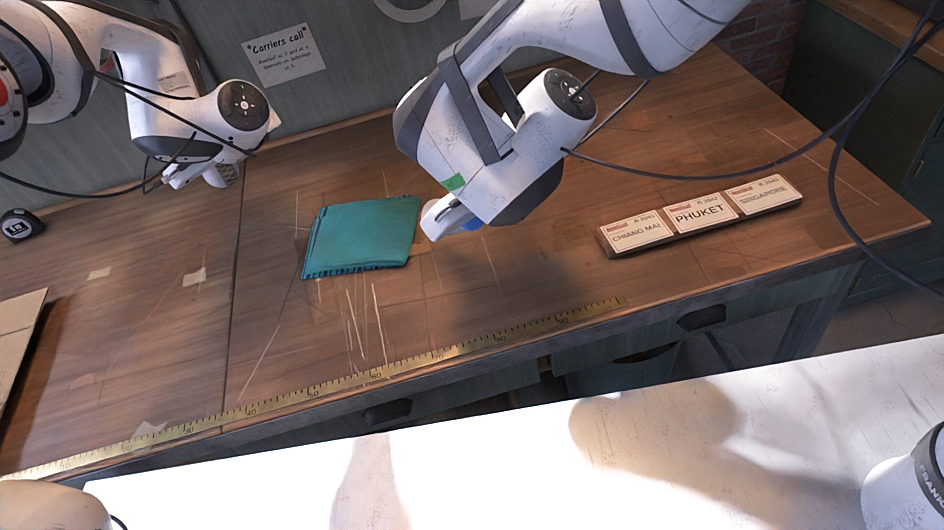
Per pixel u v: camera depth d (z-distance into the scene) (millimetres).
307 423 854
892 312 1724
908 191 1344
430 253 995
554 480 682
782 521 606
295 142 1327
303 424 854
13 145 390
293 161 1276
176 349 954
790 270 847
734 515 619
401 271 980
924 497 510
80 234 1239
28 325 1010
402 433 761
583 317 844
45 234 1265
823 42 1428
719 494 637
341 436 969
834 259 852
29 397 942
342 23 1194
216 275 1062
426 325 890
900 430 645
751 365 1695
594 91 1242
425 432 756
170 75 716
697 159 1032
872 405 671
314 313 950
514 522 658
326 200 1155
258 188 1229
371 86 1312
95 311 1057
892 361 702
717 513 624
